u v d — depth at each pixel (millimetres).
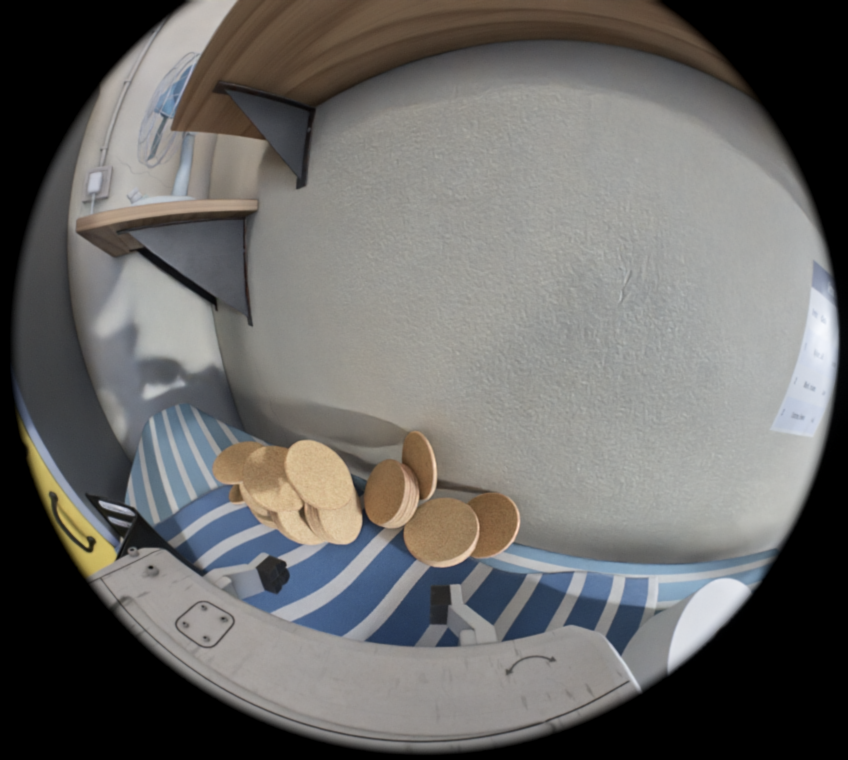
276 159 255
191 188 390
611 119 89
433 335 209
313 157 221
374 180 193
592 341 147
